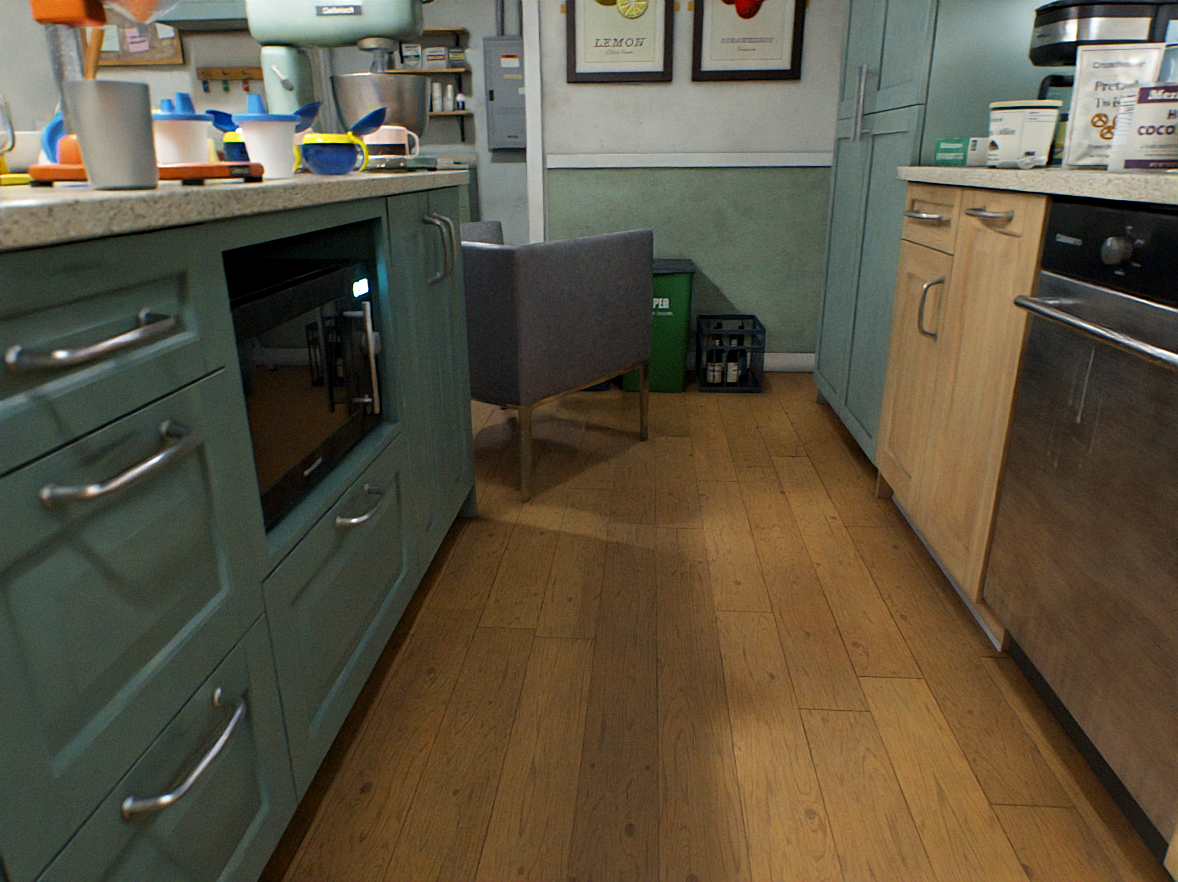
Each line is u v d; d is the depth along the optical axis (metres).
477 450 2.718
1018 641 1.391
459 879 1.098
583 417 3.055
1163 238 1.012
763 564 1.943
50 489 0.616
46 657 0.627
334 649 1.207
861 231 2.499
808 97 3.303
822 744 1.346
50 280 0.618
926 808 1.211
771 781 1.267
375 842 1.159
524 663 1.569
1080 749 1.309
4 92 3.074
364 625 1.346
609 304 2.423
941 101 1.982
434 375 1.741
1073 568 1.217
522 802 1.230
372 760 1.318
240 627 0.921
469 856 1.135
